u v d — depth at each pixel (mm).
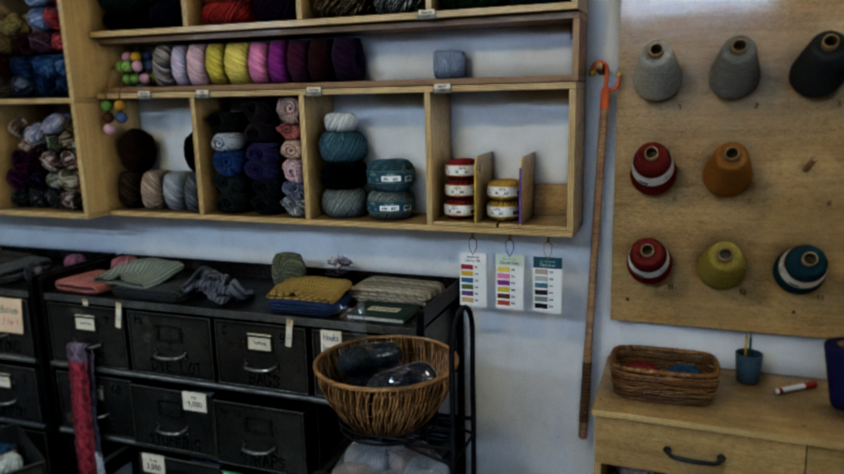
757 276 2013
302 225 2538
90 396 2454
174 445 2389
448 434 2467
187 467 2396
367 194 2346
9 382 2620
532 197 2188
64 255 2950
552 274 2069
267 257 2617
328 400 1740
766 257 1995
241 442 2253
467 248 2334
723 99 1954
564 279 2241
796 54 1874
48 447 2644
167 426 2383
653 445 1836
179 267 2479
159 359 2313
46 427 2618
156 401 2379
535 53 2135
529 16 1964
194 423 2341
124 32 2399
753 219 1988
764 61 1903
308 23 2157
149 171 2558
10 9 2641
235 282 2297
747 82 1830
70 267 2665
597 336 2240
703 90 1967
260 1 2216
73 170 2569
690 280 2079
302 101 2217
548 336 2296
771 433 1720
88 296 2430
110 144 2562
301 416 2155
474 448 1847
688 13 1943
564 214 2186
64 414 2574
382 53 2304
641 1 1978
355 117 2267
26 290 2528
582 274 2217
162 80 2443
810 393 1938
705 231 2038
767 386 1987
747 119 1944
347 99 2380
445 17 2021
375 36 2301
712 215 2023
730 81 1826
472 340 1787
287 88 2271
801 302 1987
